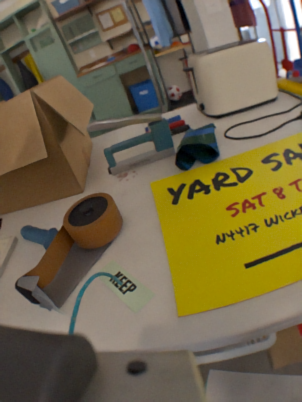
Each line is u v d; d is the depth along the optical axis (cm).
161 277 27.6
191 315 21.1
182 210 35.5
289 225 21.9
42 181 56.3
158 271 28.6
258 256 21.7
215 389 21.7
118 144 53.3
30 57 293.0
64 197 57.9
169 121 66.6
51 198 58.8
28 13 267.2
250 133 43.1
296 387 14.8
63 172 53.8
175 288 24.8
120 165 55.1
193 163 44.9
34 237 43.5
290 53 217.8
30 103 44.1
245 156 37.7
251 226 25.6
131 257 33.1
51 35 280.8
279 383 16.8
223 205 31.6
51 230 40.1
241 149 40.5
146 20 250.4
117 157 64.4
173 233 32.5
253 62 44.0
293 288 16.1
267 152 34.9
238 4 94.0
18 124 45.4
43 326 28.6
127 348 21.3
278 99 48.2
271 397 15.9
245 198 30.1
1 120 47.0
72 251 39.8
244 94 49.0
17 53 302.4
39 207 60.0
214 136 47.0
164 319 22.4
